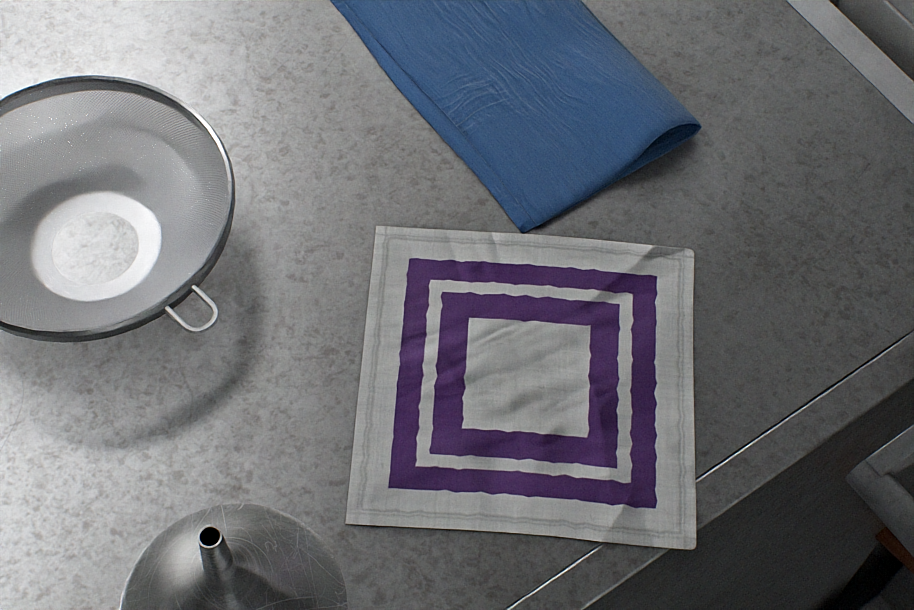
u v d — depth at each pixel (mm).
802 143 1004
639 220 971
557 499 874
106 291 936
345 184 979
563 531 865
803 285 950
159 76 1018
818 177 991
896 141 1006
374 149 993
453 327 928
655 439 895
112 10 1045
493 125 1000
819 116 1015
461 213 970
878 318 940
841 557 1333
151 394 903
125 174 979
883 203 982
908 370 923
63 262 946
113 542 857
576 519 869
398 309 934
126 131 967
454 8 1049
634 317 935
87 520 863
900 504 772
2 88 1010
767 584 1190
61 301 932
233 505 869
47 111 1002
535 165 985
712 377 917
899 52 1081
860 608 1495
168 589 804
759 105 1018
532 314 934
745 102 1019
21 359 912
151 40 1033
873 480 779
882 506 776
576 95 1007
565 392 908
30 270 942
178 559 812
